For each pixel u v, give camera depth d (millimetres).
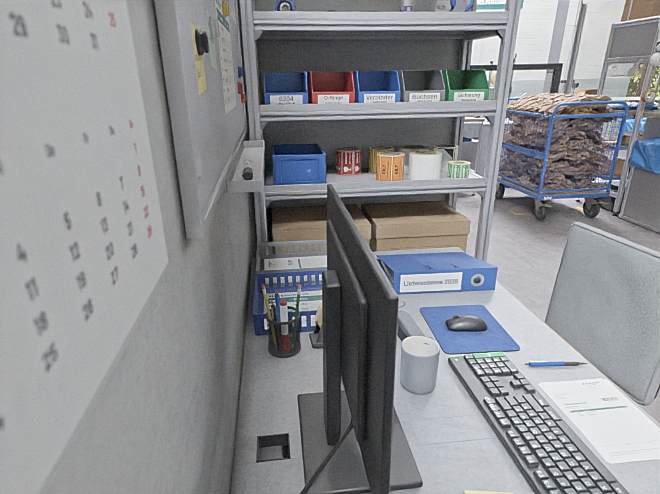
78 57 216
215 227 720
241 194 1313
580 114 4145
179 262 447
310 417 856
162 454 356
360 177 1834
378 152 1852
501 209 4861
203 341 559
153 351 343
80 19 222
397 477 729
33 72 175
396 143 2022
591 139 4376
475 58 8244
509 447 787
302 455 776
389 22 1481
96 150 230
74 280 197
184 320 456
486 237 1799
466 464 772
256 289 1322
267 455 825
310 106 1542
